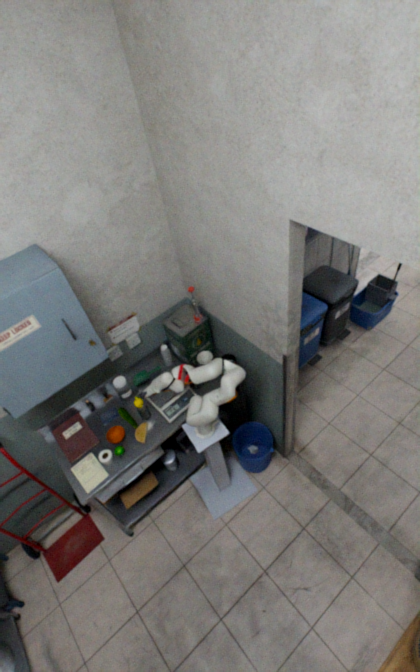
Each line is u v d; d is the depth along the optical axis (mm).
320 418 3120
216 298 2238
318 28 907
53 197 1675
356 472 2776
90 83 1537
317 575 2378
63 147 1596
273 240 1505
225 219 1685
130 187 1893
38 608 2491
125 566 2583
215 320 2443
